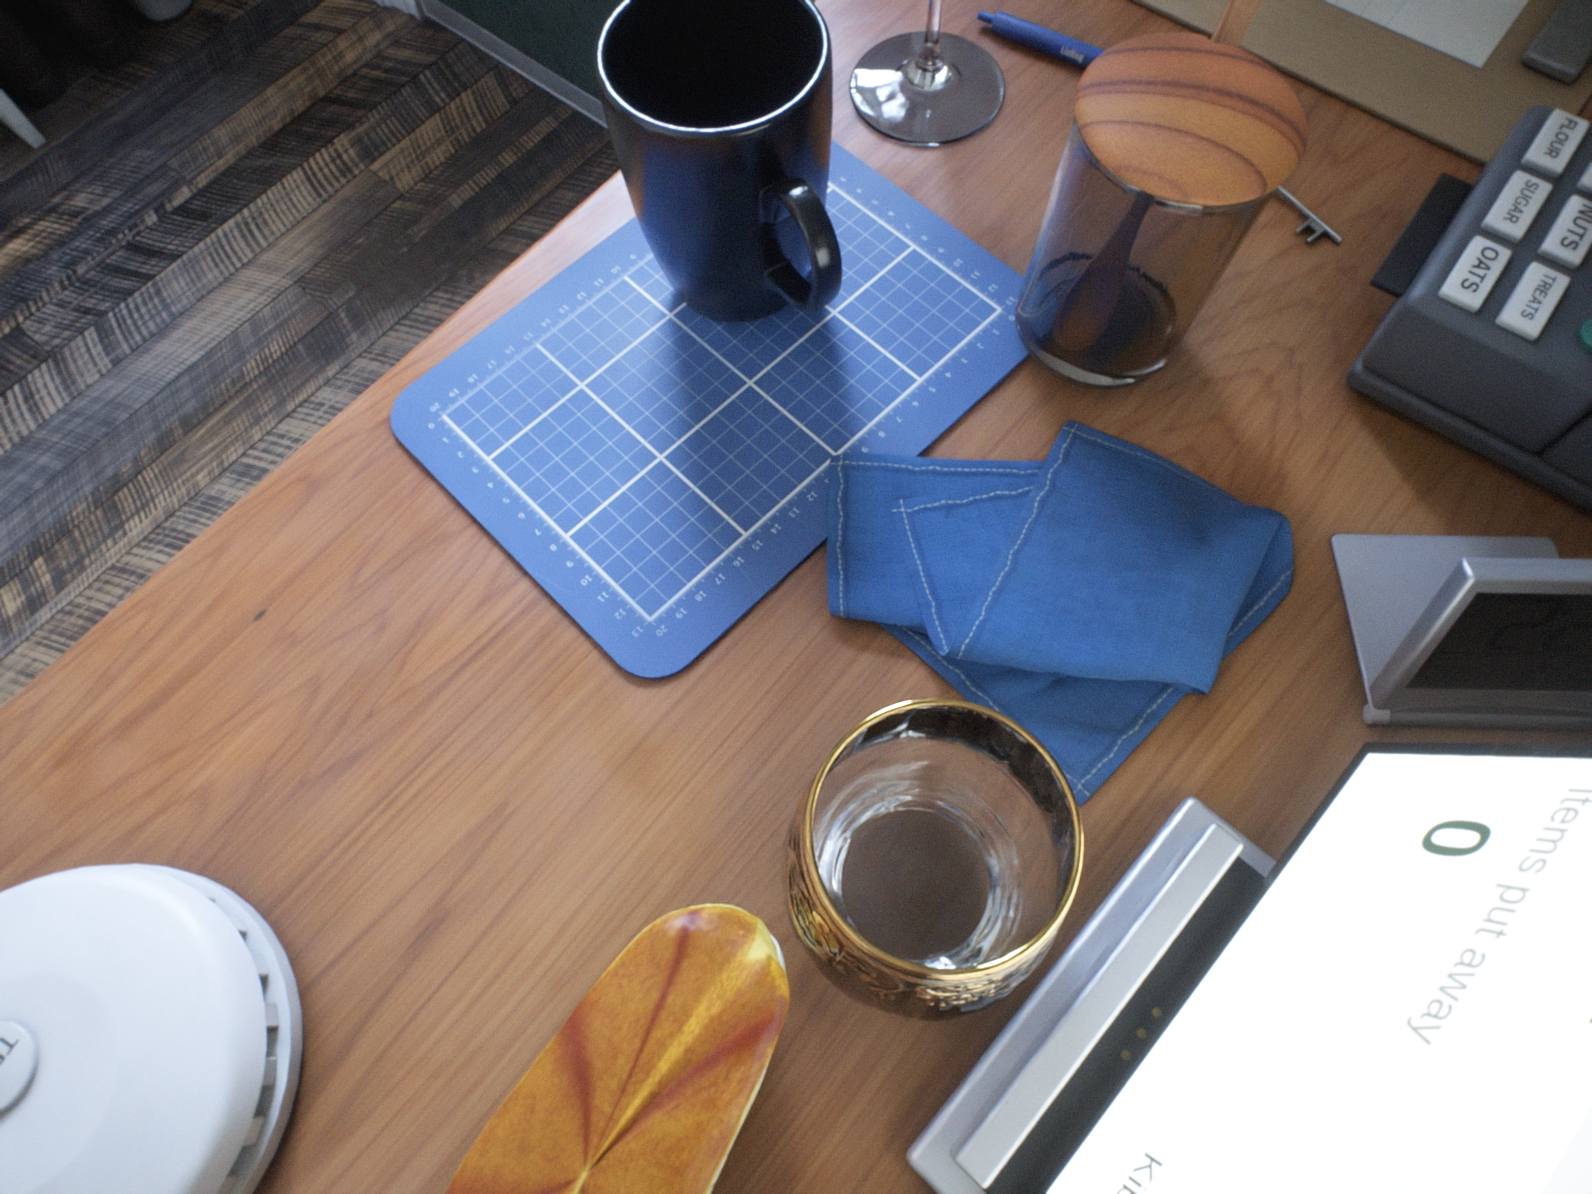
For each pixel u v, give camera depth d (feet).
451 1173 1.039
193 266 4.743
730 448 1.352
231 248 4.778
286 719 1.235
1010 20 1.617
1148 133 1.044
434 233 4.768
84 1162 0.938
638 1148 0.906
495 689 1.241
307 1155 1.050
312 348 4.536
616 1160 0.905
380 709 1.236
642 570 1.287
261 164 4.979
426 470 1.365
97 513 4.244
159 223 4.854
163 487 4.282
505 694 1.238
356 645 1.270
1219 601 1.184
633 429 1.369
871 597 1.233
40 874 1.172
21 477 4.325
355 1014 1.101
